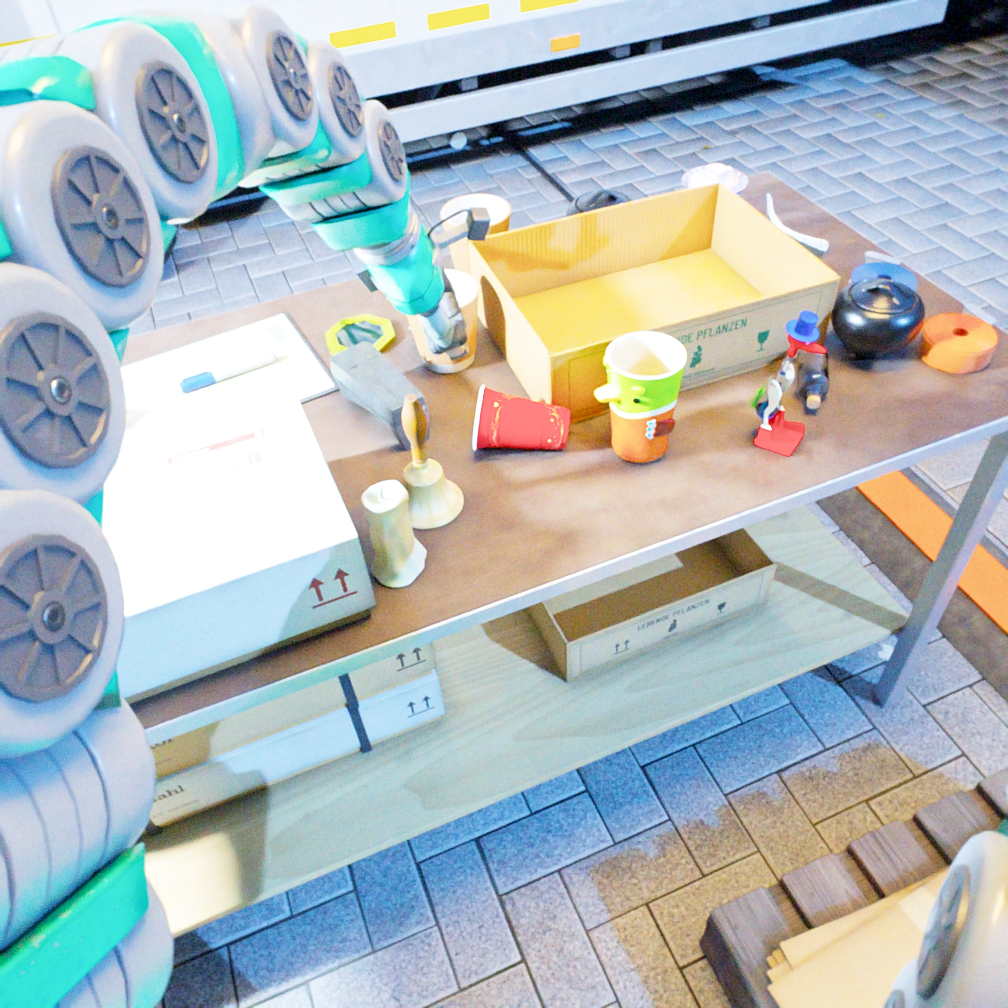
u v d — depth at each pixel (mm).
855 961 1212
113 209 324
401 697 1353
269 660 879
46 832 287
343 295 1349
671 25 2892
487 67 2748
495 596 920
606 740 1409
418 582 939
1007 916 341
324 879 1497
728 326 1091
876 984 1190
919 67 3841
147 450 919
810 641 1520
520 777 1373
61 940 291
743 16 2971
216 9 2363
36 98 317
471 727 1439
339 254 2981
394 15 2546
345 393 1145
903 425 1071
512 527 988
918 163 3219
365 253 700
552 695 1473
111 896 315
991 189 3055
